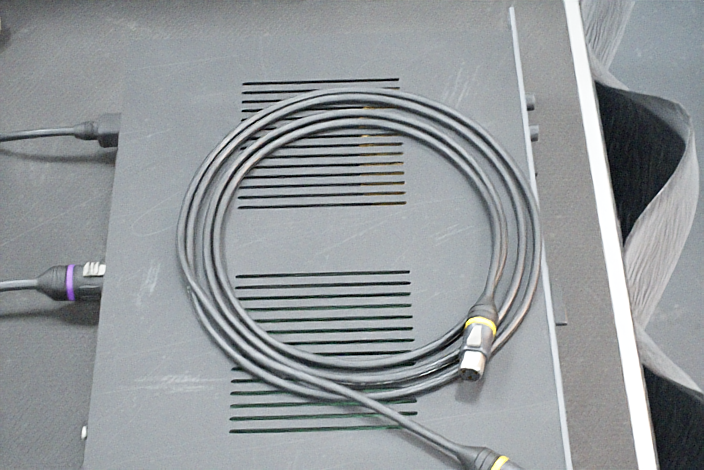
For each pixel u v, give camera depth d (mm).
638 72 2042
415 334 1137
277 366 1109
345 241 1195
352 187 1231
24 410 1209
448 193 1225
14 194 1355
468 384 1108
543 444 1074
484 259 1181
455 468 1063
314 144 1262
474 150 1254
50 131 1365
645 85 2026
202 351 1131
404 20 1491
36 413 1207
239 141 1259
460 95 1295
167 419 1093
